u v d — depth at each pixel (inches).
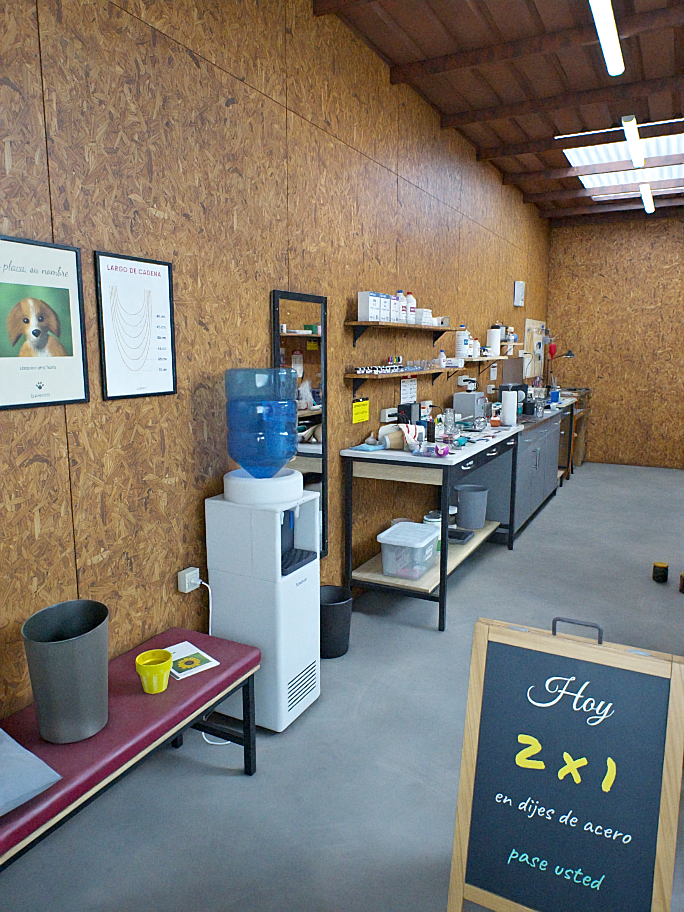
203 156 90.48
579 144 187.01
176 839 75.25
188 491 93.11
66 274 71.90
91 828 76.97
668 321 296.51
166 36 82.59
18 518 69.09
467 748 60.64
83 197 73.28
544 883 56.89
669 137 196.52
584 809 55.90
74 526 75.69
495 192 223.38
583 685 56.72
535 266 290.47
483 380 228.29
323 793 83.00
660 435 304.93
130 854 73.03
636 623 134.03
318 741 93.95
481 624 60.98
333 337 128.13
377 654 120.53
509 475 183.65
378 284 144.83
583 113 169.65
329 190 122.29
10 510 68.17
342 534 138.42
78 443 75.28
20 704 71.07
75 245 72.82
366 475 134.46
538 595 149.14
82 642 62.09
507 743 59.25
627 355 306.52
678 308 293.89
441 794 82.82
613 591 151.58
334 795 82.63
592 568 167.32
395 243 151.40
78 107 71.78
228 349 98.79
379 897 67.32
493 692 60.18
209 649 84.25
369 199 137.57
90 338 75.65
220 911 65.65
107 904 66.48
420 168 161.48
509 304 253.30
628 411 309.87
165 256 85.43
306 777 86.09
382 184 142.69
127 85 77.63
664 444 304.70
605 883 54.72
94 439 77.31
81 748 63.48
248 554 92.55
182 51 85.31
